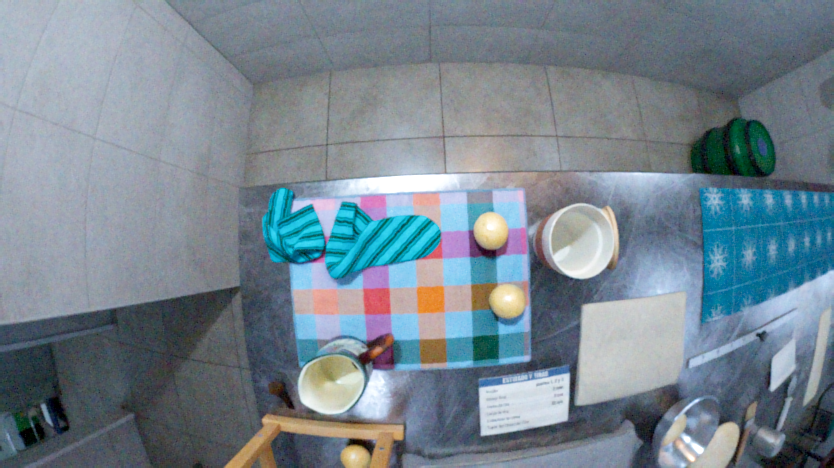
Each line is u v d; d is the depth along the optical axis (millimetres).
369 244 454
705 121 1376
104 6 406
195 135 969
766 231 462
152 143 742
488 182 469
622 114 1373
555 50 1253
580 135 1364
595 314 450
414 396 447
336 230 449
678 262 460
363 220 462
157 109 746
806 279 452
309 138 1364
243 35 986
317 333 452
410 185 469
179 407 1267
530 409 444
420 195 467
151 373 1278
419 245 457
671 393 443
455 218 465
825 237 459
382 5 961
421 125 1366
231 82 1179
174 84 810
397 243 457
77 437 723
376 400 447
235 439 1259
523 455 438
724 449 380
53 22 252
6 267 222
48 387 1094
